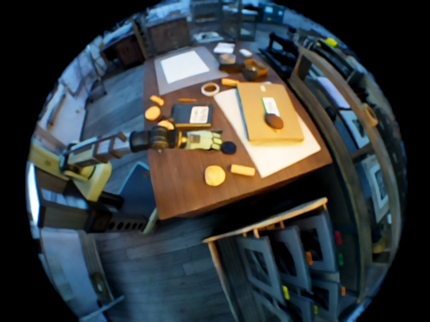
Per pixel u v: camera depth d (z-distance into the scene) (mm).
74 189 596
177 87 763
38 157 315
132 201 1276
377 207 551
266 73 778
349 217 672
